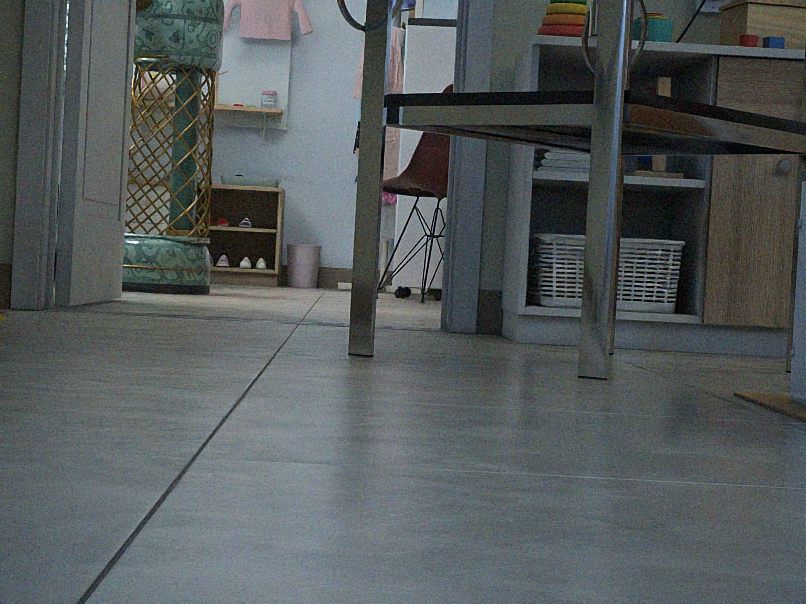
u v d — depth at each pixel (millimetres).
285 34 8155
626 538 1037
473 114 2689
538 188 3895
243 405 1785
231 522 1016
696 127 2659
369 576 867
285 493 1150
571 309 3536
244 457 1337
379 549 949
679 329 3574
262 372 2309
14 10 3867
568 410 1945
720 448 1612
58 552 888
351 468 1305
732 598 863
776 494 1291
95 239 4355
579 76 3892
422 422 1706
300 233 8288
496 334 3907
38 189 3865
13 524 968
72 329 3134
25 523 973
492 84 3902
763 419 1970
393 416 1753
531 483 1275
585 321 2533
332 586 836
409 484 1231
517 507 1144
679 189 3659
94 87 4219
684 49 3503
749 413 2046
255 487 1172
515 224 3669
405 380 2283
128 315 3883
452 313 3900
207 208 5955
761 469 1454
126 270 5806
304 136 8279
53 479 1158
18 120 3872
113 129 4582
